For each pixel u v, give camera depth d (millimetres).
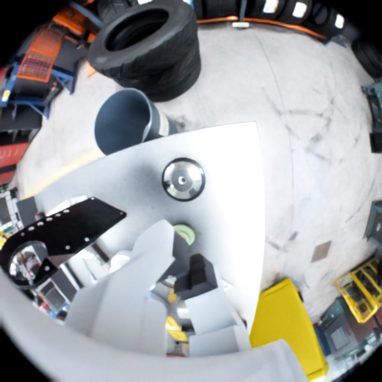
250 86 799
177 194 168
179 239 51
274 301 1102
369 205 846
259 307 1169
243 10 345
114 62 345
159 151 169
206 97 873
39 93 774
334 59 454
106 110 539
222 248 198
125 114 684
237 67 758
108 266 240
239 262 202
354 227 959
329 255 1102
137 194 190
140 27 372
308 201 985
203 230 193
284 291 1114
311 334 502
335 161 840
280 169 954
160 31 285
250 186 167
